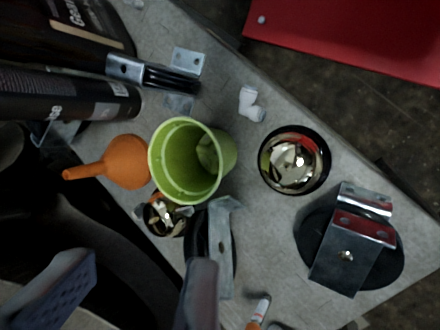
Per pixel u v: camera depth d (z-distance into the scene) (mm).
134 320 420
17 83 242
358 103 703
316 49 714
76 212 504
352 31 671
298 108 301
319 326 331
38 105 262
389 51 644
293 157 266
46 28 266
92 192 664
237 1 799
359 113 705
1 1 233
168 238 418
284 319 351
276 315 355
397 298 738
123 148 385
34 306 75
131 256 585
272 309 356
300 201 316
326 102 736
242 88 306
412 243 271
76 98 295
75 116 309
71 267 93
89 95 310
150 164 299
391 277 257
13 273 326
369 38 658
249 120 327
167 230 361
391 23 634
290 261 334
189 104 358
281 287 345
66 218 496
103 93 328
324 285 294
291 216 324
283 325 353
